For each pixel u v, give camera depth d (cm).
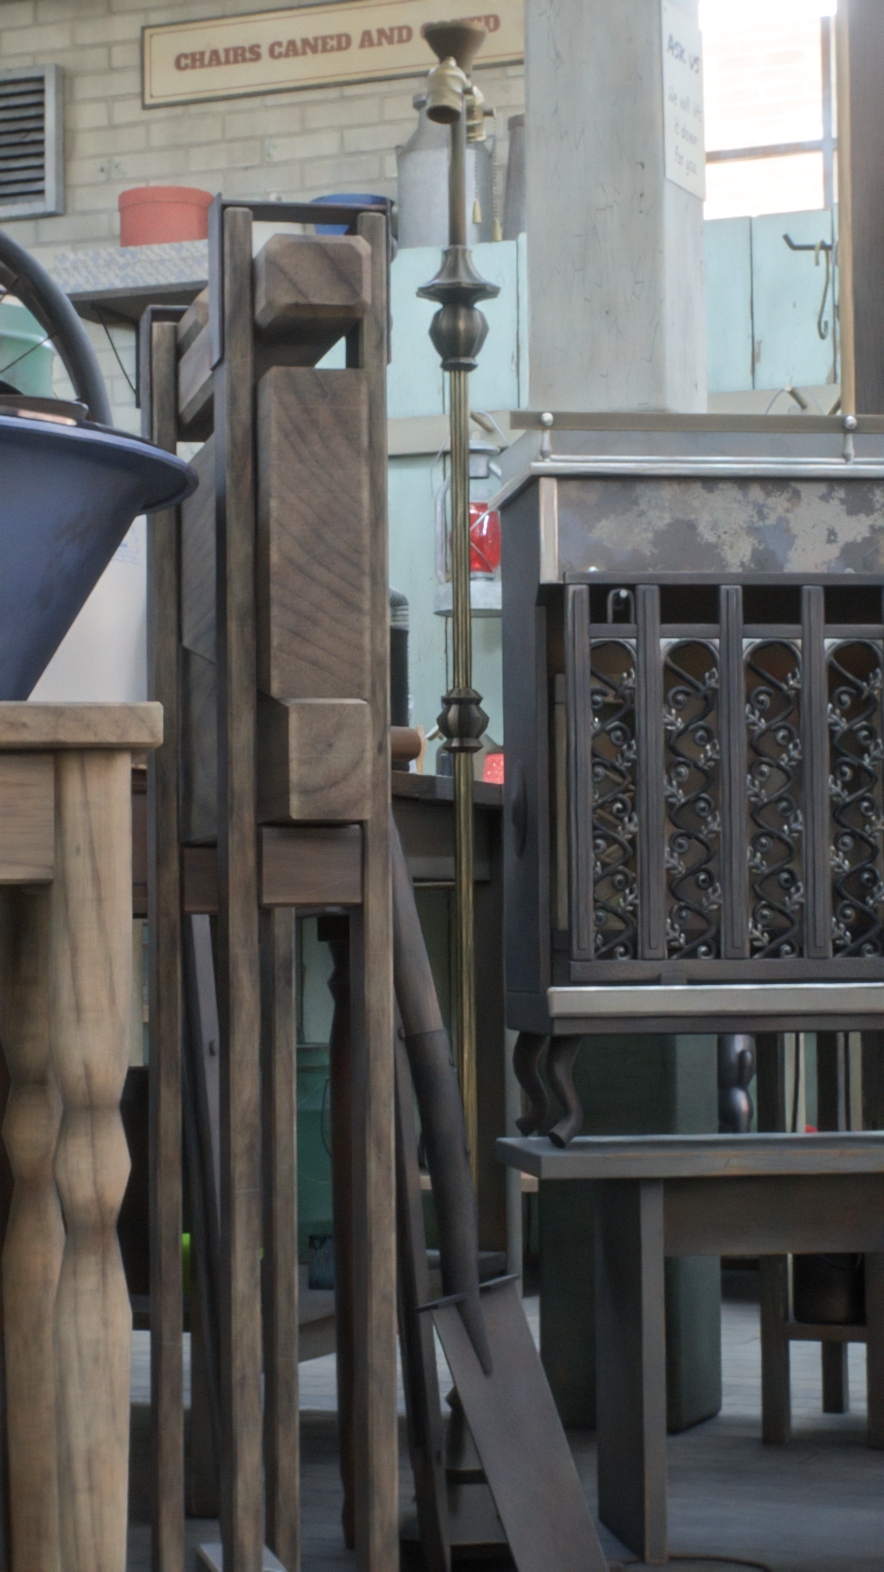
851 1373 436.2
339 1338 313.0
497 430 596.8
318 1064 391.2
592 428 306.9
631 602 306.4
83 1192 143.9
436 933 599.4
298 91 841.9
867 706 327.9
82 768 144.6
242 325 159.1
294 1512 186.0
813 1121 570.3
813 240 577.7
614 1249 317.5
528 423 306.1
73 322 319.7
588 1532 286.3
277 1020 187.4
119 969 144.7
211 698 178.7
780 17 752.9
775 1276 375.6
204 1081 260.2
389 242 161.3
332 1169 314.6
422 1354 294.3
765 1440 375.2
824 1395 399.5
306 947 608.8
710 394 581.5
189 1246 333.5
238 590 158.4
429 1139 282.6
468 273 311.4
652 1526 303.3
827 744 308.1
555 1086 305.8
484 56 821.4
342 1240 312.9
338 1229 313.3
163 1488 184.6
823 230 577.0
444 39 312.3
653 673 305.6
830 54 798.7
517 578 320.2
